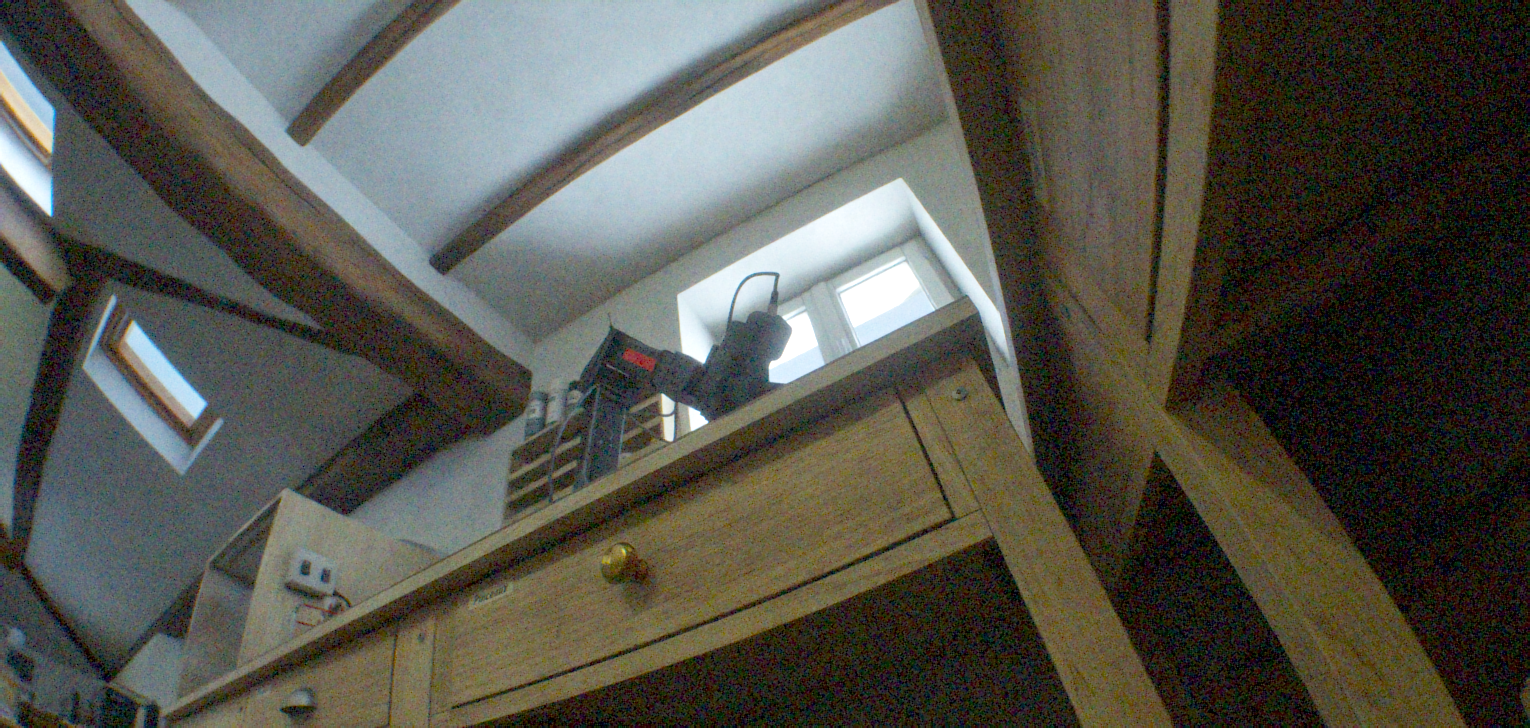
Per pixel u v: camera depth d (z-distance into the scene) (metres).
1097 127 0.201
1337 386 0.762
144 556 1.758
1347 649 0.180
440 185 1.351
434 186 1.345
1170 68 0.142
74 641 1.944
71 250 0.901
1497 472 0.488
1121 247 0.235
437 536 1.505
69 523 1.493
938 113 1.691
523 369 1.735
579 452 0.766
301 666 0.507
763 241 1.680
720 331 1.862
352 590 0.859
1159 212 0.193
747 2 1.282
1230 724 0.635
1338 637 0.184
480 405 1.576
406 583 0.463
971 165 0.298
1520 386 0.425
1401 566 0.383
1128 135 0.182
